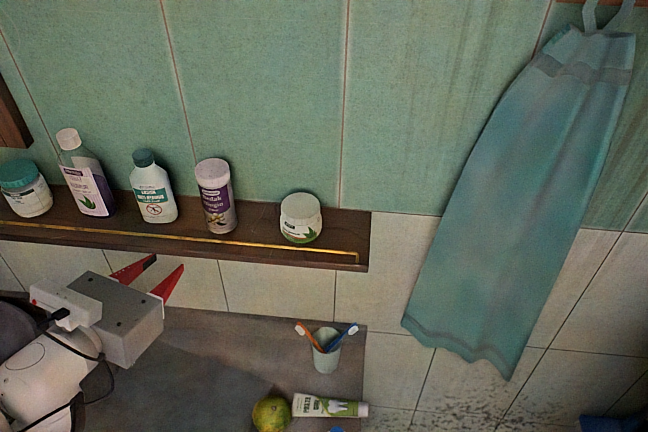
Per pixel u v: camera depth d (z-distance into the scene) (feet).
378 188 2.829
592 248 3.004
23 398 1.865
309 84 2.400
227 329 3.960
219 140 2.695
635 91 2.266
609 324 3.524
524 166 2.464
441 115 2.452
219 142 2.705
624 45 1.928
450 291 3.178
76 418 2.049
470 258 2.977
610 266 3.101
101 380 3.699
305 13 2.157
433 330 3.457
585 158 2.370
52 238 2.758
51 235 2.771
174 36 2.292
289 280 3.522
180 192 3.006
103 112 2.638
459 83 2.321
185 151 2.773
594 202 2.749
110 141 2.775
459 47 2.199
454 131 2.510
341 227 2.860
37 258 3.631
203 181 2.533
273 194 2.942
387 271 3.346
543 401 4.419
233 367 3.795
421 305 3.309
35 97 2.612
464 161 2.636
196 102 2.536
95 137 2.765
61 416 1.996
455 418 4.833
